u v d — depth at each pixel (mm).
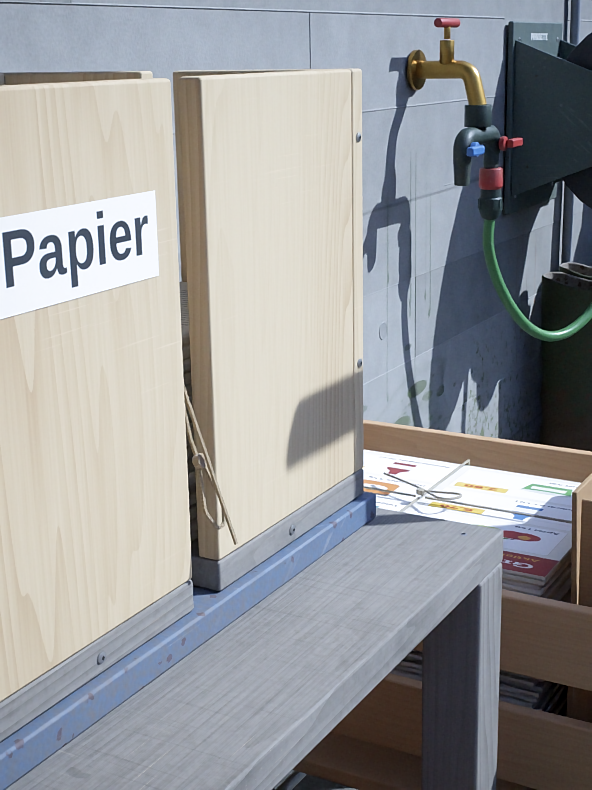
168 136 581
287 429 713
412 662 1031
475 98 1723
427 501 1114
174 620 633
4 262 494
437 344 1963
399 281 1811
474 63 1965
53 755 550
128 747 555
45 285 517
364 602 696
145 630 611
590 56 2031
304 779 1381
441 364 1987
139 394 584
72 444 545
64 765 542
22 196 500
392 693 962
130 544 592
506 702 925
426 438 1281
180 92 606
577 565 912
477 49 1969
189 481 675
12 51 1068
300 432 728
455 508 1096
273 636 657
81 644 568
